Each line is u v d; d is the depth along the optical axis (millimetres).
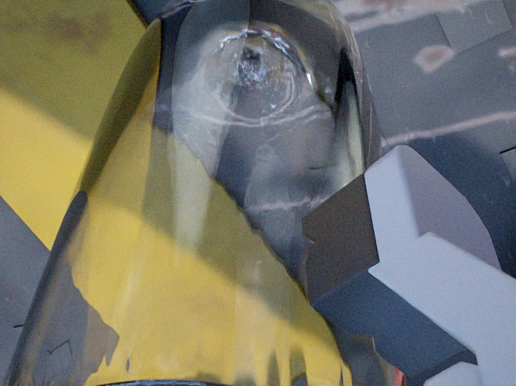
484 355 67
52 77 329
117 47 320
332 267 90
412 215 85
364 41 319
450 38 314
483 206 361
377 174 94
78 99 334
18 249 393
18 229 386
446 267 77
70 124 342
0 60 326
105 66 325
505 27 311
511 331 67
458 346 94
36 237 388
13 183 362
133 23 313
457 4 306
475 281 73
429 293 76
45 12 313
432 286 77
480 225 101
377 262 85
